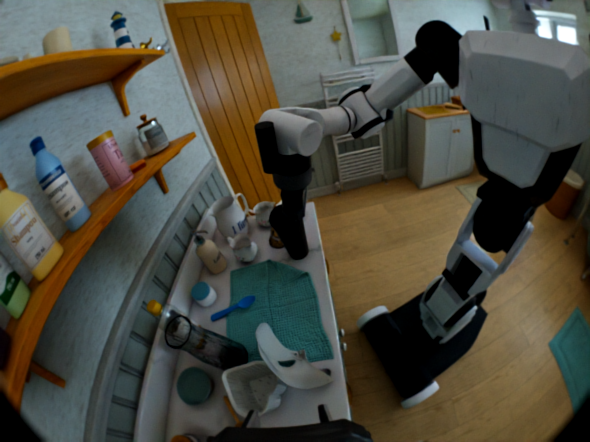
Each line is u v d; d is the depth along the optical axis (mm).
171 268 566
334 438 71
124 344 288
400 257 1410
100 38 334
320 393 297
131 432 145
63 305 193
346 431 76
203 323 490
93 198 349
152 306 336
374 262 1447
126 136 489
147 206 545
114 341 260
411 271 1283
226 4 979
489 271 346
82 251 192
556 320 441
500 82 186
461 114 1469
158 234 567
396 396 664
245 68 1246
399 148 2046
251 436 76
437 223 1547
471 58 214
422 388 587
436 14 1255
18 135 139
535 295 680
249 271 625
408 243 1488
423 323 741
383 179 2176
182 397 284
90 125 350
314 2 1282
